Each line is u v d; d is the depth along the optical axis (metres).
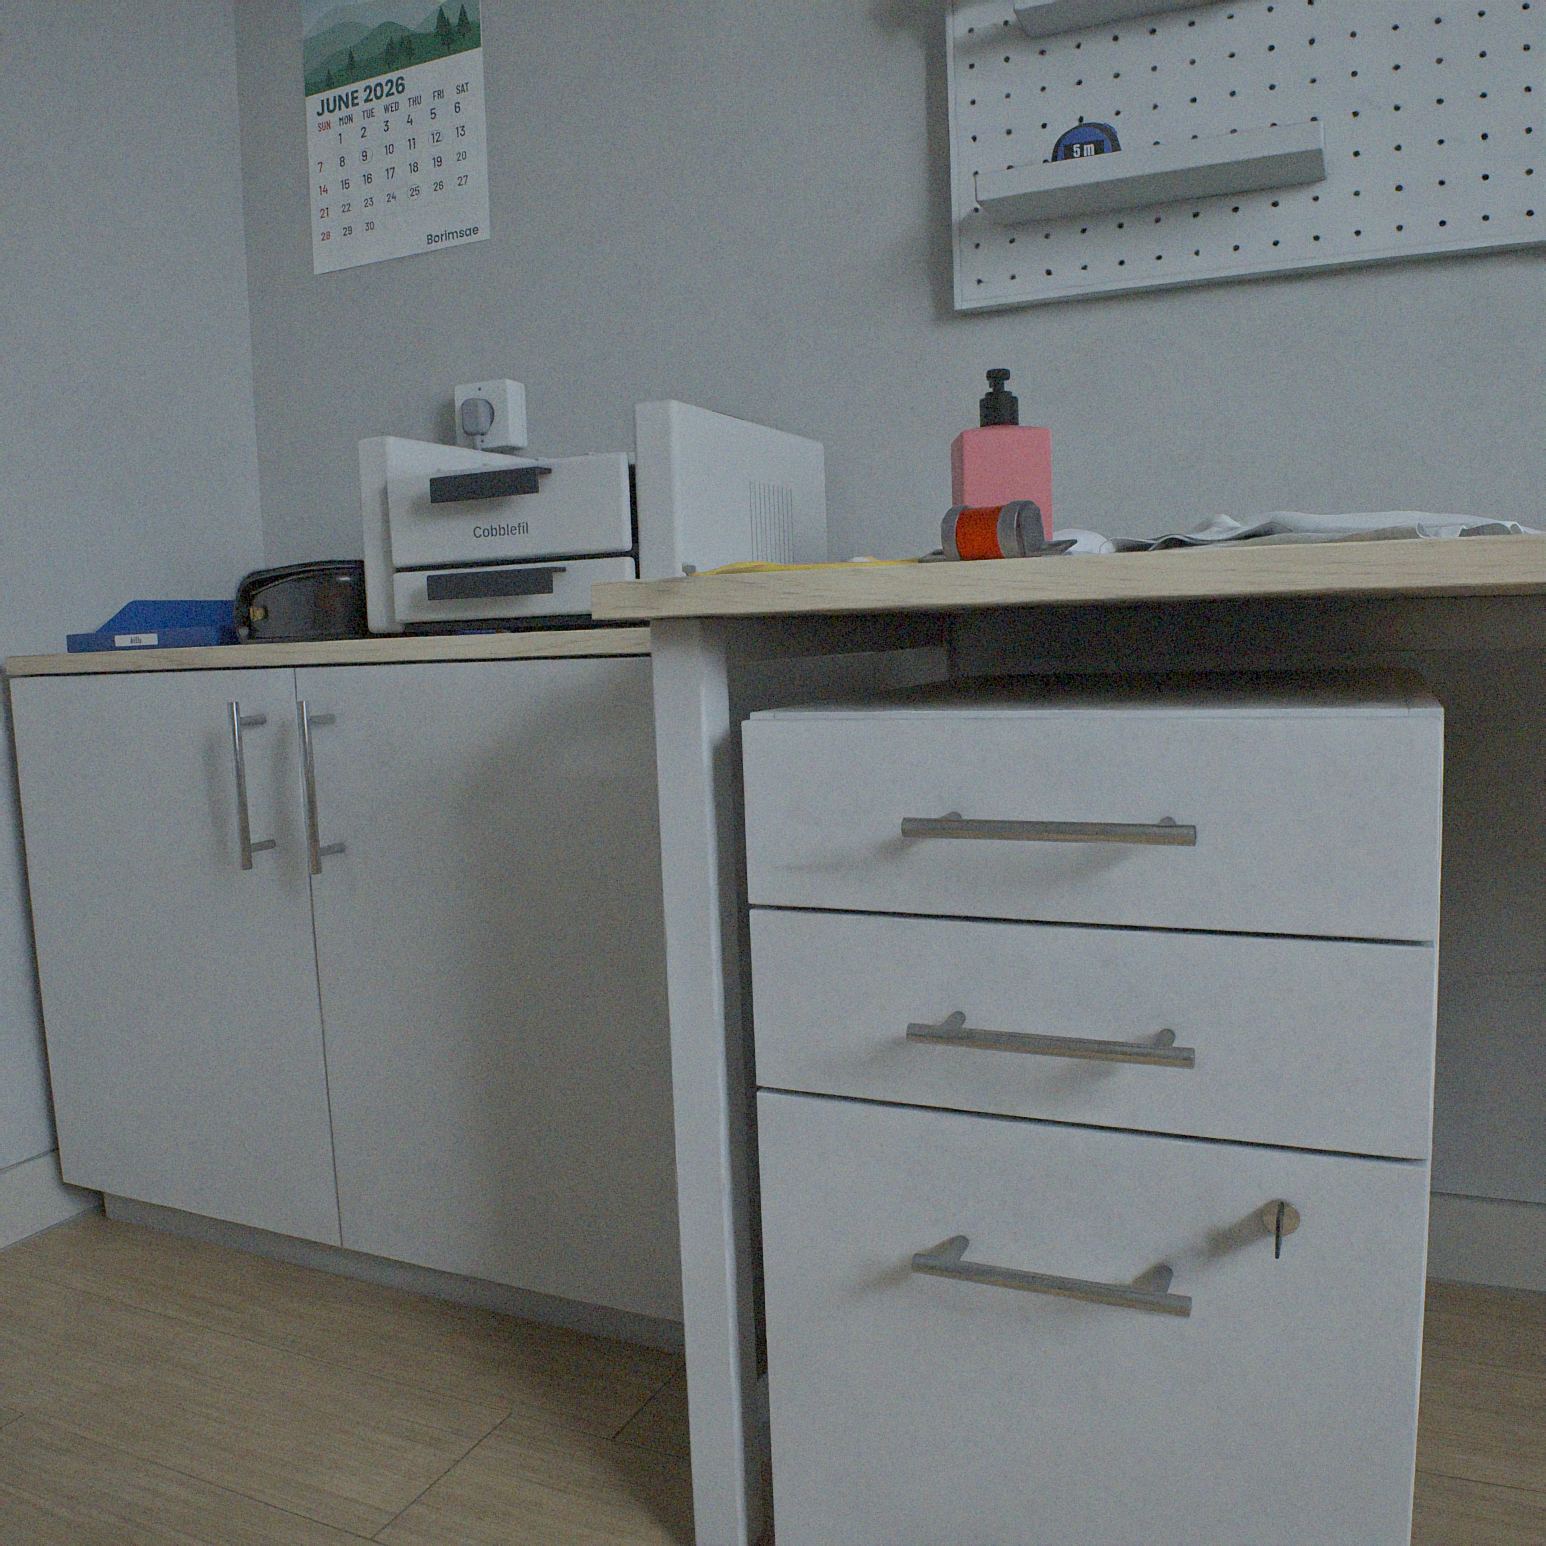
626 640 1.147
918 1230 0.858
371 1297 1.402
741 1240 0.954
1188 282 1.325
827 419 1.526
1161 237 1.326
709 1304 0.945
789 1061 0.884
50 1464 1.107
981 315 1.438
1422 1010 0.716
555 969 1.221
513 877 1.229
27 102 1.538
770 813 0.868
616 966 1.193
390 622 1.317
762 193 1.526
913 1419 0.876
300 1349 1.297
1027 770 0.794
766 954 0.881
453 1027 1.280
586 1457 1.112
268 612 1.364
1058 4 1.276
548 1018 1.231
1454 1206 1.329
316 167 1.788
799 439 1.408
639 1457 1.110
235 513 1.858
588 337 1.644
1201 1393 0.792
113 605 1.676
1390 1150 0.731
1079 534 1.237
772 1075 0.890
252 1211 1.431
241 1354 1.289
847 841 0.848
